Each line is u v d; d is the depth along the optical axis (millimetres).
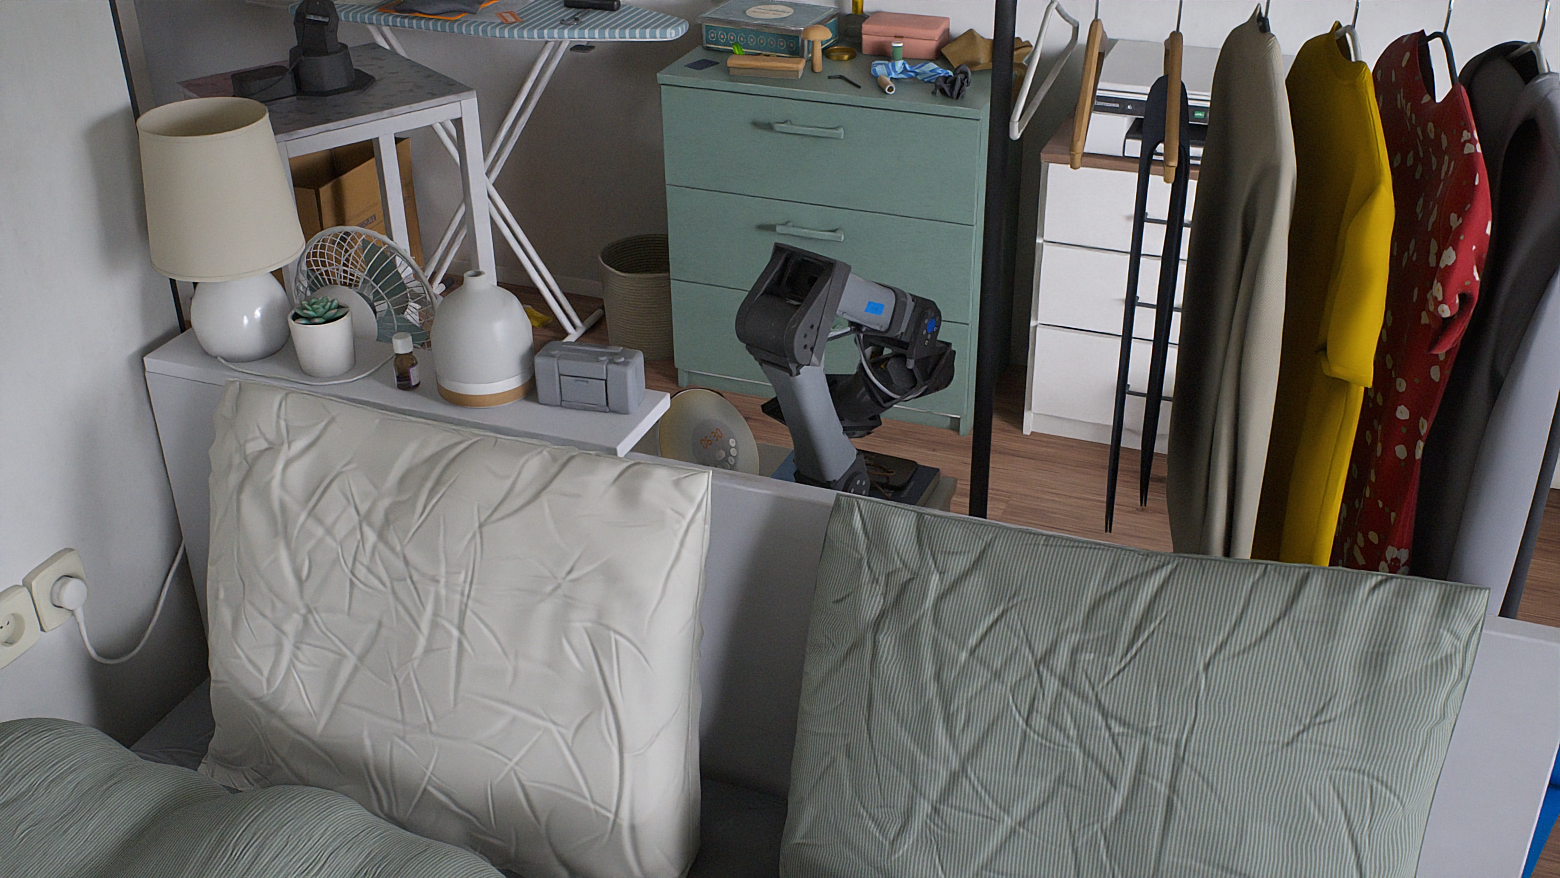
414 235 4580
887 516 1628
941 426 3870
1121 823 1546
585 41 4171
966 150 3475
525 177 4432
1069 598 1537
